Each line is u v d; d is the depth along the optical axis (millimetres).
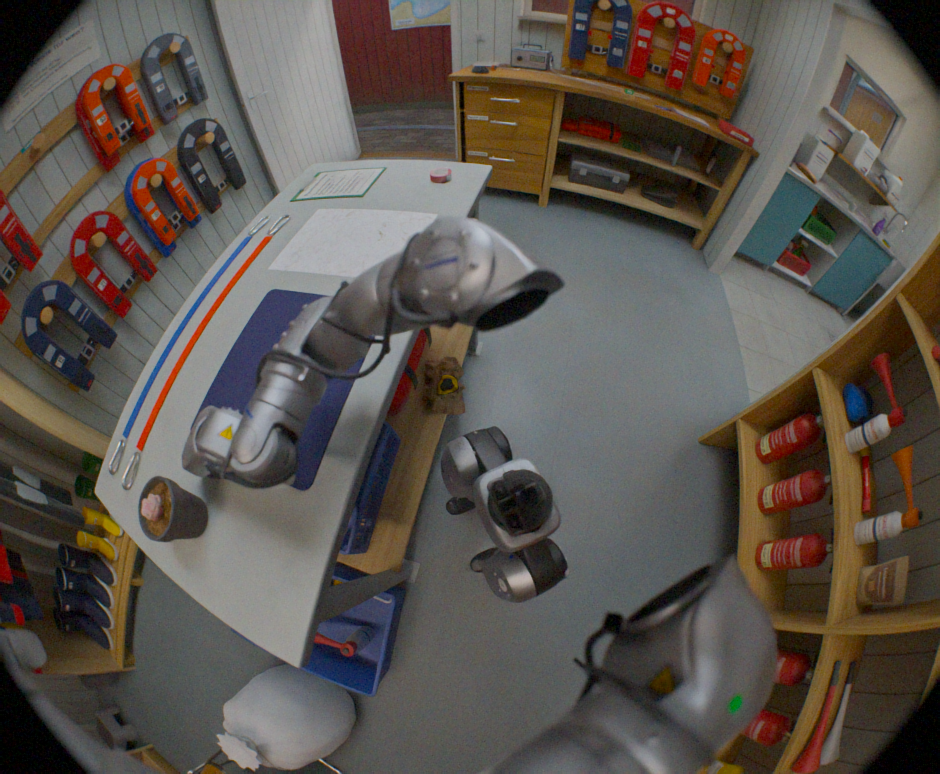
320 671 706
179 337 493
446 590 1021
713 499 1140
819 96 510
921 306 252
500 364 1453
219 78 980
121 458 365
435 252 195
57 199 412
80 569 674
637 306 1629
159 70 543
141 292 1144
